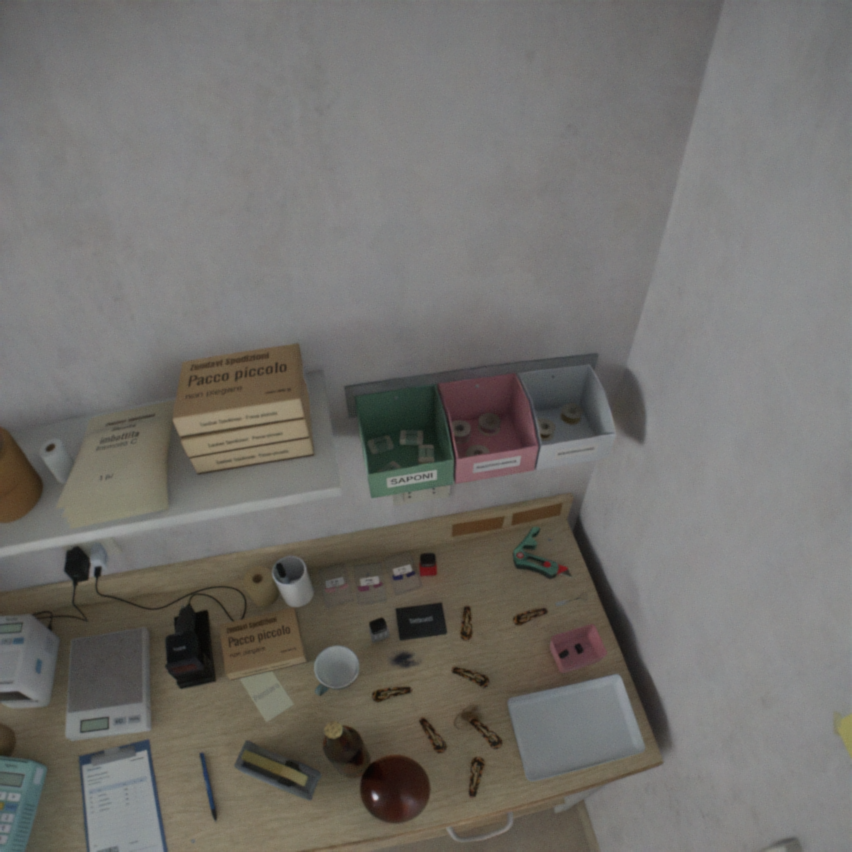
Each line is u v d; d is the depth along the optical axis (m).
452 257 0.793
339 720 1.086
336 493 0.763
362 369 0.915
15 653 0.993
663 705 1.111
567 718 1.100
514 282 0.851
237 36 0.497
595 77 0.617
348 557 1.297
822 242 0.534
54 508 0.715
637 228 0.816
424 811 0.986
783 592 0.712
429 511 1.264
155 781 0.978
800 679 0.690
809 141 0.509
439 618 1.215
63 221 0.592
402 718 1.095
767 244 0.619
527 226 0.778
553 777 1.030
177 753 1.019
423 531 1.287
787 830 0.727
